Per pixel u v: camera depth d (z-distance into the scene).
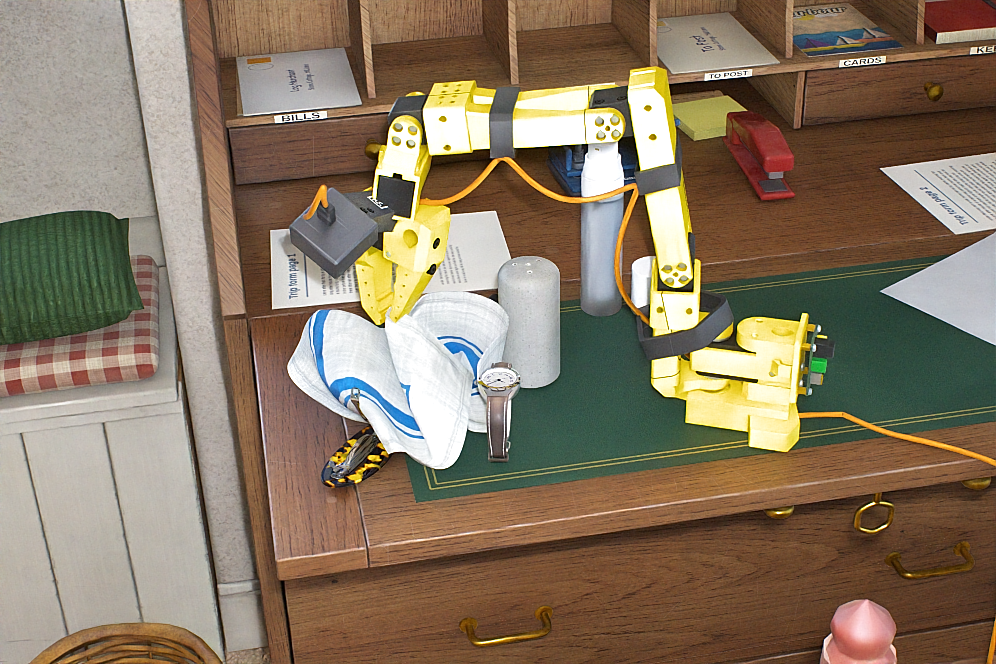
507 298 1.088
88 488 1.773
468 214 1.382
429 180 1.451
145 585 1.861
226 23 1.542
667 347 1.038
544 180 1.444
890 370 1.134
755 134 1.402
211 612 1.903
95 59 1.972
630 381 1.130
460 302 1.109
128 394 1.697
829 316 1.206
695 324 1.028
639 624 1.484
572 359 1.159
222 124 1.244
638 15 1.512
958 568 1.489
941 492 1.476
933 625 1.574
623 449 1.054
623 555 1.435
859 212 1.367
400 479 1.030
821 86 1.518
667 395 1.064
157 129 1.620
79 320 1.685
